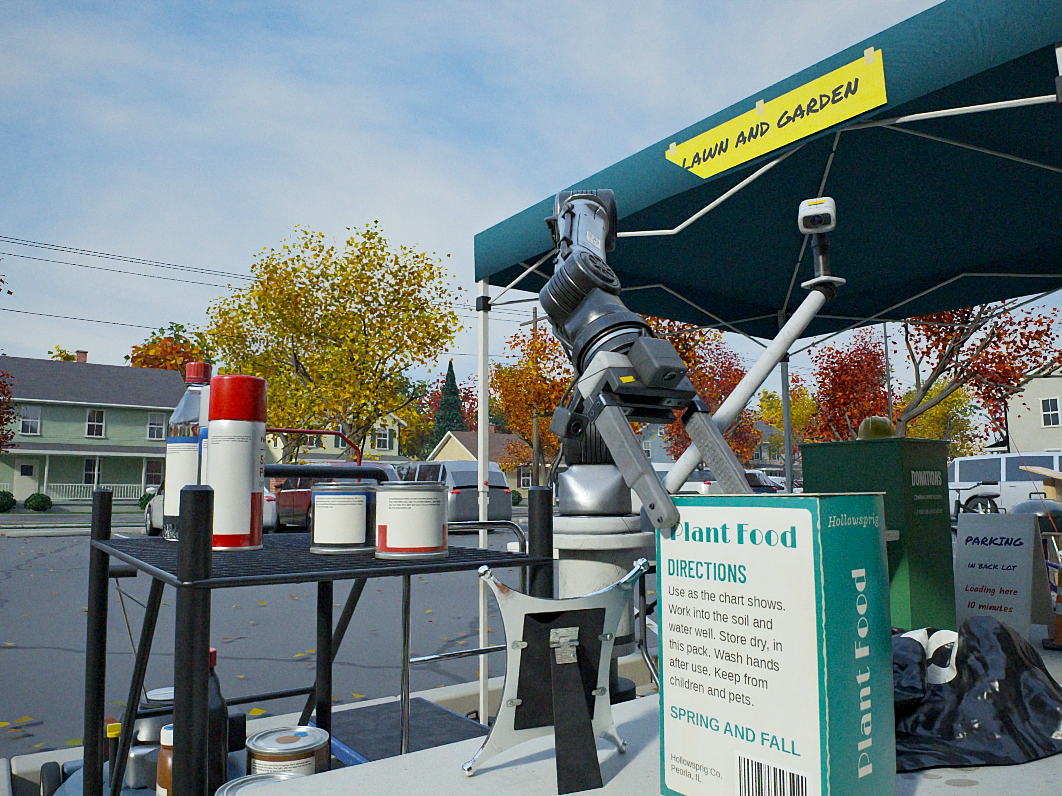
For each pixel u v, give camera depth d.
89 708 0.963
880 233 3.575
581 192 0.899
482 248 3.088
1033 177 2.974
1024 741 0.529
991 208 3.190
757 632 0.431
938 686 0.628
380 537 0.724
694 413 0.583
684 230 3.474
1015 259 3.407
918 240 3.522
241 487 0.822
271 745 0.944
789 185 3.389
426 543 0.717
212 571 0.614
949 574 3.857
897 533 3.494
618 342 0.575
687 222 2.203
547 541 0.740
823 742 0.391
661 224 3.391
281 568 0.627
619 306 0.609
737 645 0.442
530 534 0.744
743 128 2.030
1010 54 1.481
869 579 0.427
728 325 4.069
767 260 3.909
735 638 0.443
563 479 1.096
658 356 0.552
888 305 3.908
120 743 1.412
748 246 3.740
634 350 0.566
